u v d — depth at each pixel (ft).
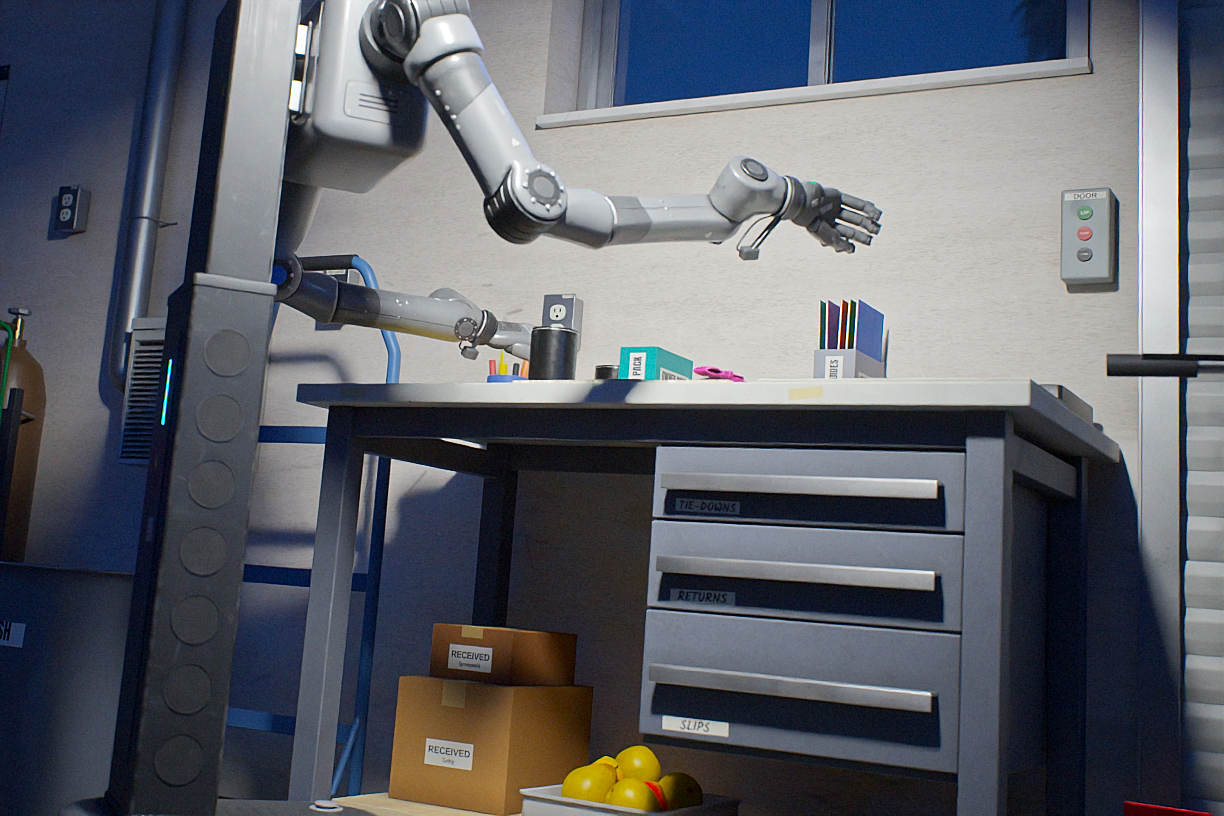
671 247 9.853
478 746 8.129
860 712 6.687
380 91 6.940
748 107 9.774
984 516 6.539
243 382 6.642
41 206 13.061
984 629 6.443
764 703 6.916
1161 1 8.301
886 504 6.816
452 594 10.163
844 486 6.817
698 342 9.616
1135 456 8.156
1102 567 8.127
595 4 11.089
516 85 10.751
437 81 6.609
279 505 11.068
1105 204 8.361
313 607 8.255
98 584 9.443
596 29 11.089
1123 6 8.680
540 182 6.538
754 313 9.460
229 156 6.815
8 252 13.158
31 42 13.578
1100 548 8.152
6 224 13.247
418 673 10.173
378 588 9.429
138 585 6.799
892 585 6.617
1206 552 7.723
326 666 8.144
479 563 9.724
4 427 11.353
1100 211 8.367
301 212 7.992
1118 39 8.656
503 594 9.698
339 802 8.109
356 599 10.552
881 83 9.234
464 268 10.657
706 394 7.179
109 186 12.678
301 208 7.988
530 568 9.901
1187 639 7.655
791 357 9.275
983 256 8.798
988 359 8.662
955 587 6.588
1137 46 8.593
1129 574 8.052
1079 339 8.428
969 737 6.385
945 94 9.116
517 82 10.752
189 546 6.452
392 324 8.305
